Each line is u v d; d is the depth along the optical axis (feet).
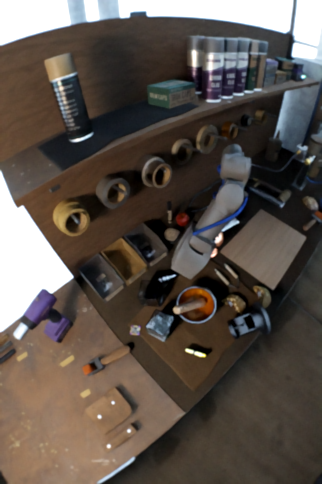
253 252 3.291
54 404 2.053
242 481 3.029
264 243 3.386
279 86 2.738
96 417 1.923
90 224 2.776
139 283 3.076
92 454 1.714
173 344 2.531
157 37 1.772
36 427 1.846
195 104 2.016
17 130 1.506
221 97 2.164
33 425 1.856
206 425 3.974
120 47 1.628
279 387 4.344
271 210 3.868
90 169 2.301
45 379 2.238
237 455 3.457
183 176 3.590
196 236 1.811
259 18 3.816
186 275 1.889
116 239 3.327
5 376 2.204
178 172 3.435
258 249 3.321
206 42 1.604
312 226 3.595
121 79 1.871
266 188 4.211
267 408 4.071
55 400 2.085
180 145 2.986
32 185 1.270
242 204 1.727
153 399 2.136
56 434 1.824
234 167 1.636
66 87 1.246
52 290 4.722
